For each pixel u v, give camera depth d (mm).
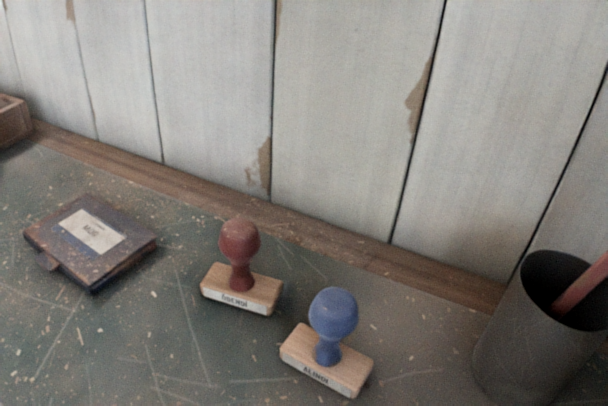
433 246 414
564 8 261
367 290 376
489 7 283
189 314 338
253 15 362
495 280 404
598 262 262
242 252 308
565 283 296
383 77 345
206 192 472
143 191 463
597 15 254
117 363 295
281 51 370
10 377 272
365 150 389
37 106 574
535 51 285
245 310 347
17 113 513
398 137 368
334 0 327
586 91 283
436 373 312
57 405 262
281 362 311
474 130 336
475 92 319
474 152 346
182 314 338
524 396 275
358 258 408
